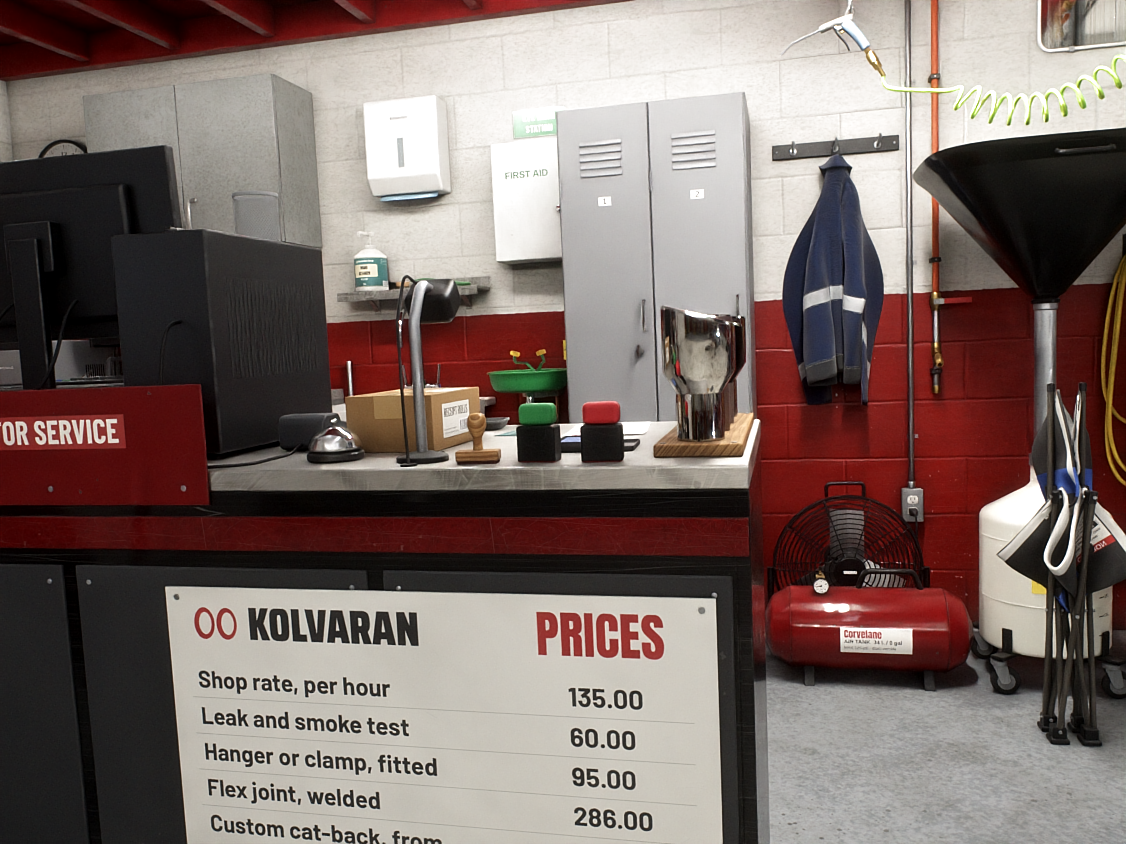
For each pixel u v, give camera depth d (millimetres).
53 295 1686
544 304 3486
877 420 3253
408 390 1587
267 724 1339
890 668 2740
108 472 1364
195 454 1328
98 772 1424
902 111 3132
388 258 3610
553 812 1250
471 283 3537
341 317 3681
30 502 1402
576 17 3349
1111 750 2274
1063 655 2578
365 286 3488
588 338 3005
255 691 1338
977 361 3158
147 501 1354
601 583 1207
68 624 1412
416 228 3571
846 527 3051
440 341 3596
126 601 1380
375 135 3432
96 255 1652
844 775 2207
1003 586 2654
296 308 1677
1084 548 2264
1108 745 2302
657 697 1200
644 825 1222
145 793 1407
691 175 2877
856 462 3284
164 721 1386
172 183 1624
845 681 2793
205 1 3181
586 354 3012
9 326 1745
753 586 1223
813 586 2784
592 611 1208
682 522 1175
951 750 2312
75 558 1399
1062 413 2286
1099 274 3046
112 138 3495
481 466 1244
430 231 3559
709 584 1175
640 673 1202
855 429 3273
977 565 3226
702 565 1179
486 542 1239
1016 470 3165
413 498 1262
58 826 1452
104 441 1360
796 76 3198
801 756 2315
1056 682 2376
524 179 3310
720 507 1166
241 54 3664
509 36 3412
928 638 2662
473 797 1275
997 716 2499
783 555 3137
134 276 1451
